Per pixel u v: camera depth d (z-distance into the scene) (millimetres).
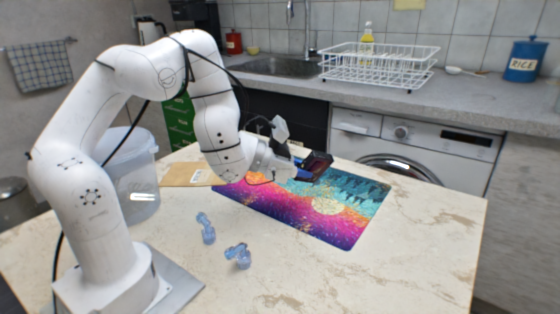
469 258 608
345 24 1624
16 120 1729
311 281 571
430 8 1372
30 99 1759
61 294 466
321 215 736
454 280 563
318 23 1710
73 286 479
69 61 1874
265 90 1384
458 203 766
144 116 2129
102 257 451
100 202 421
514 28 1232
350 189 831
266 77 1378
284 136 609
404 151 1143
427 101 1001
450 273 577
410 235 671
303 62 1729
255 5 1904
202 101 537
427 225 698
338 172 913
